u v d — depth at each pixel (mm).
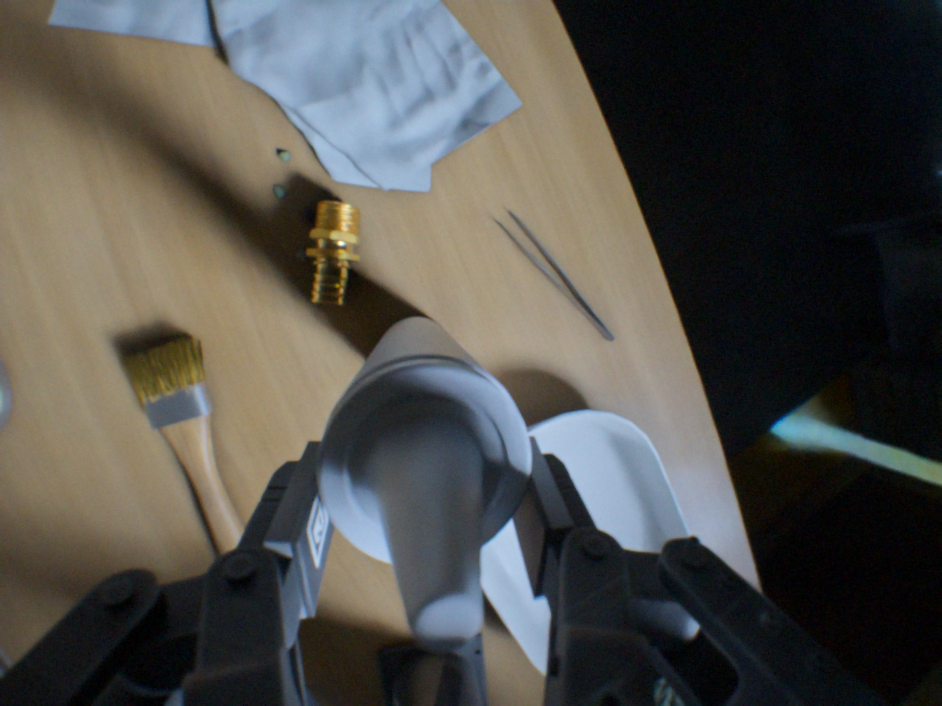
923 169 1709
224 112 233
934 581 948
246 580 57
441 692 231
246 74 218
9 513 199
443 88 265
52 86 203
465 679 250
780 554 1331
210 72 230
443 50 265
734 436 1406
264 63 221
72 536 210
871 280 1593
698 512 326
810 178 1485
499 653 285
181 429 218
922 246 1269
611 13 1256
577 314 294
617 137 1266
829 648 947
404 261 264
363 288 258
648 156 1294
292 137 245
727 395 1392
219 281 236
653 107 1298
